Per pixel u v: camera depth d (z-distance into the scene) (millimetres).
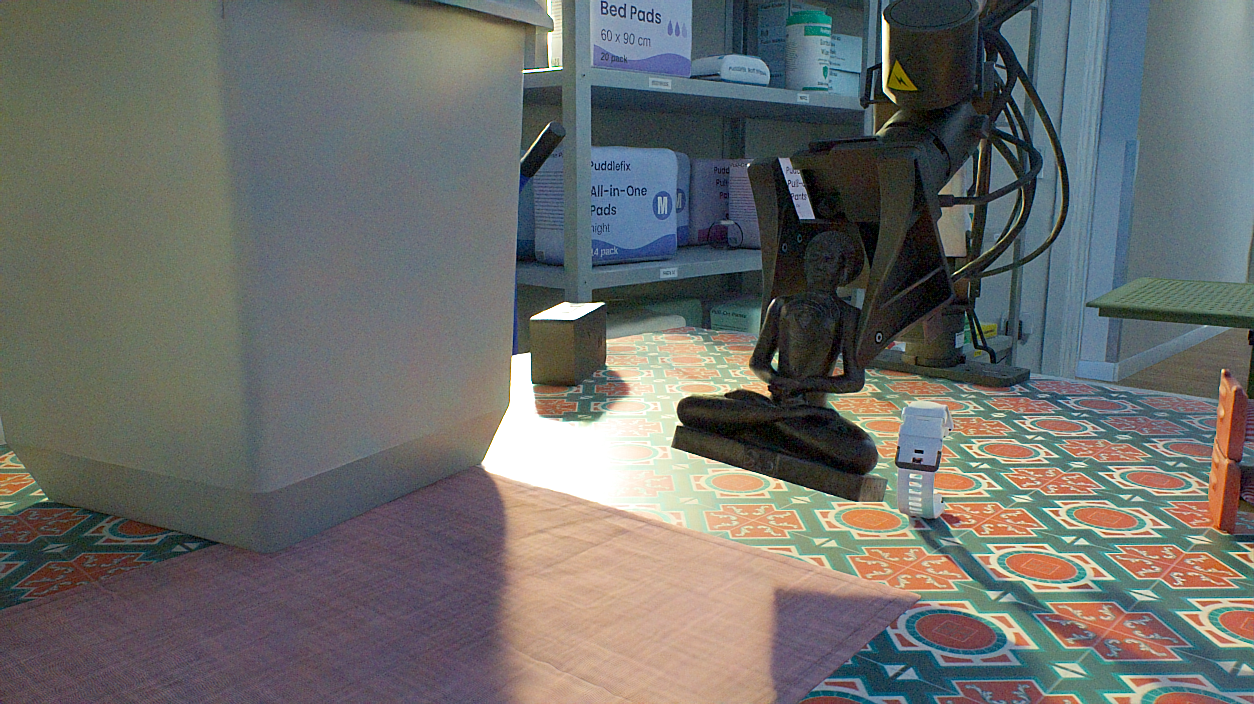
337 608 492
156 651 447
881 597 506
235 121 486
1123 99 4683
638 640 459
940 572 540
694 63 2047
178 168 507
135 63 506
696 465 737
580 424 856
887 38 594
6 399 628
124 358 562
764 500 659
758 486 688
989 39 630
